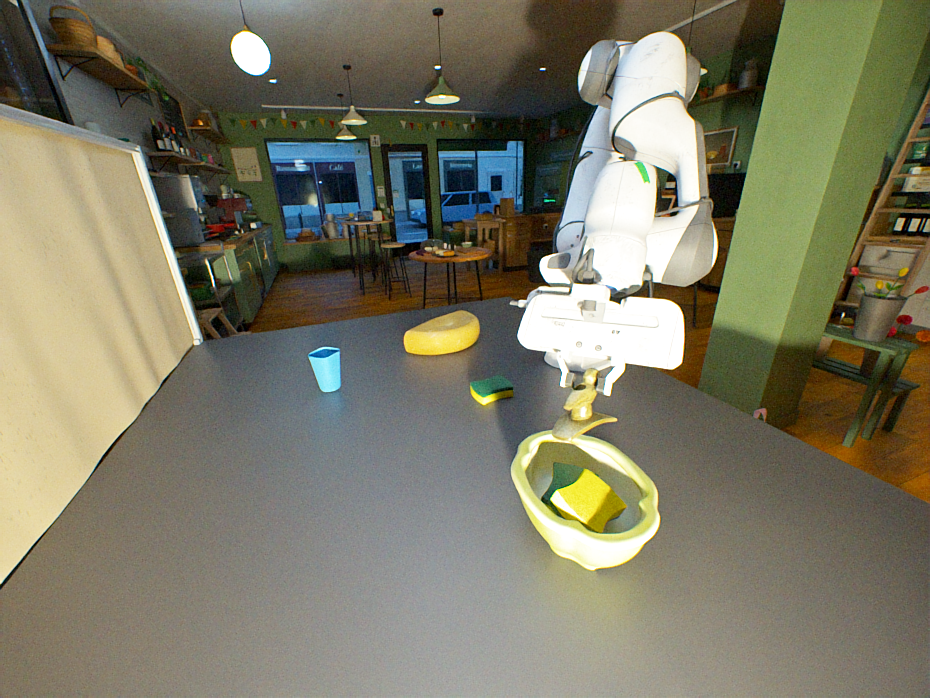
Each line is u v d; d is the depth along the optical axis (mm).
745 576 458
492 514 561
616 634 404
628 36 4003
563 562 484
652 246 530
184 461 705
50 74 1109
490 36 3848
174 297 1208
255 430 791
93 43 2536
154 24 3284
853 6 1407
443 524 548
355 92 5701
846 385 2528
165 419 846
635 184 477
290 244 7141
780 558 478
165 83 4504
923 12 1424
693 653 385
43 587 481
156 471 682
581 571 472
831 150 1534
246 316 4014
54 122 724
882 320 1778
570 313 493
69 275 727
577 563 482
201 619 436
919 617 408
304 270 7402
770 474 614
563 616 423
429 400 877
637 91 579
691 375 2746
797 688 355
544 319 505
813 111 1567
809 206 1634
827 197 1596
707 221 513
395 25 3505
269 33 3558
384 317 1487
